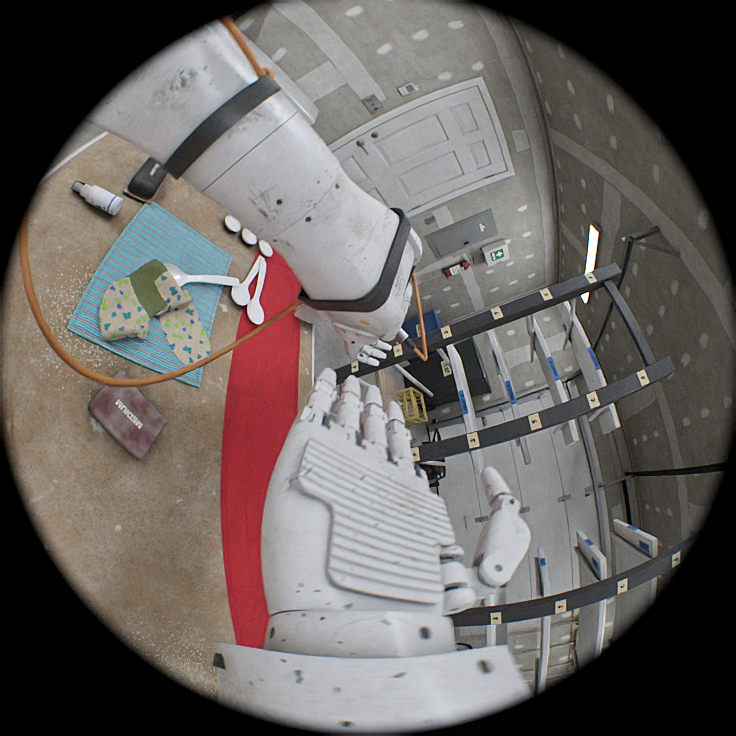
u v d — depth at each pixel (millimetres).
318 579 53
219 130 83
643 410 1691
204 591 234
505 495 129
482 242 2768
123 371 264
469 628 2179
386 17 741
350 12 692
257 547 346
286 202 134
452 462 3303
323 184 138
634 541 368
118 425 222
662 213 741
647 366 395
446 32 825
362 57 1060
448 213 2425
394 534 79
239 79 69
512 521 106
